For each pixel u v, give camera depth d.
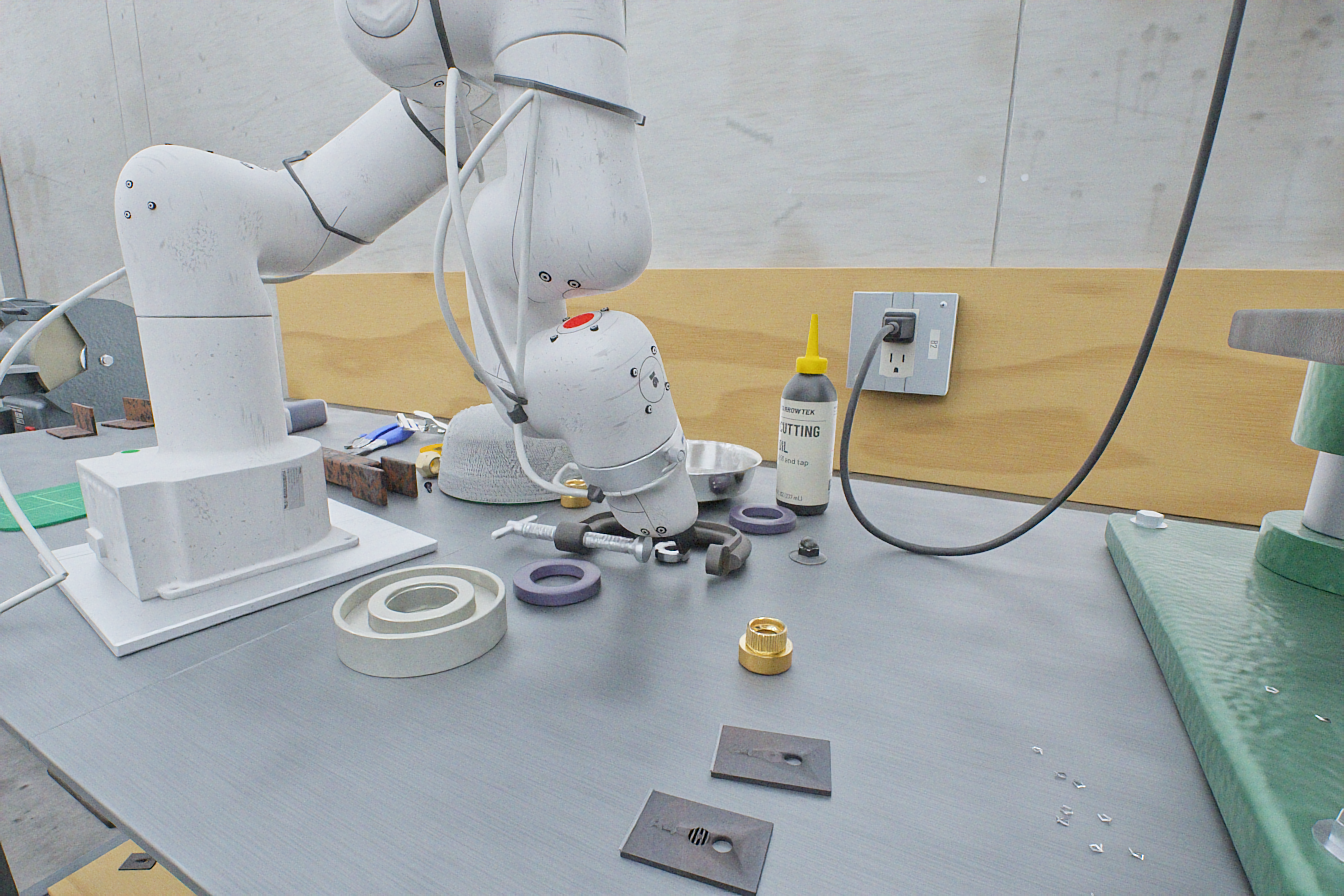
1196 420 0.596
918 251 0.693
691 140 0.784
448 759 0.271
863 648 0.368
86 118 1.440
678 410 0.854
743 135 0.754
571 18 0.331
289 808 0.241
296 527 0.448
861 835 0.235
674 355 0.839
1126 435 0.625
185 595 0.392
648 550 0.478
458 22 0.345
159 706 0.299
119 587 0.402
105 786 0.248
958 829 0.238
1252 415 0.575
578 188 0.348
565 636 0.375
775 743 0.281
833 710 0.310
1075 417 0.643
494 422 0.625
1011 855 0.227
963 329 0.674
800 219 0.744
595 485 0.422
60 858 1.205
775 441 0.799
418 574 0.409
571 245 0.357
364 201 0.494
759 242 0.772
